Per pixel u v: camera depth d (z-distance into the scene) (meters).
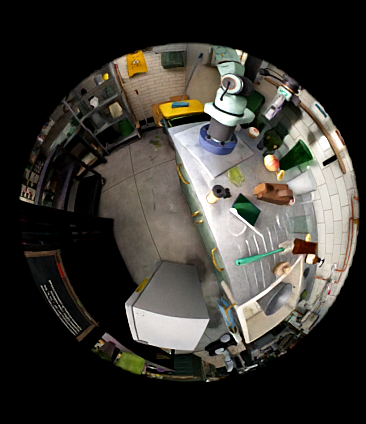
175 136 0.397
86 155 0.990
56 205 0.553
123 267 1.148
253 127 0.395
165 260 1.191
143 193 1.286
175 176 1.330
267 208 0.383
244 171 0.400
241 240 0.362
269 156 0.355
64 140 0.434
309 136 0.174
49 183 0.743
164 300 0.474
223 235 0.362
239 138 0.411
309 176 0.303
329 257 0.168
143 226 1.234
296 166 0.363
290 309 0.313
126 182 1.299
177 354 0.819
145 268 1.165
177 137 0.395
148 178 1.315
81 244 0.571
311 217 0.345
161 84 0.718
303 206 0.399
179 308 0.423
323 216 0.253
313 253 0.324
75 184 1.266
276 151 0.437
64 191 0.580
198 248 1.225
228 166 0.383
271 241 0.360
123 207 1.253
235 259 0.352
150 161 1.350
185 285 0.701
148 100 0.967
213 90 0.572
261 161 0.414
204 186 0.383
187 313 0.387
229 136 0.316
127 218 1.238
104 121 0.780
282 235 0.365
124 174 1.314
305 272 0.325
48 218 0.254
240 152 0.397
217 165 0.382
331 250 0.163
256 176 0.400
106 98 0.470
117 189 1.282
